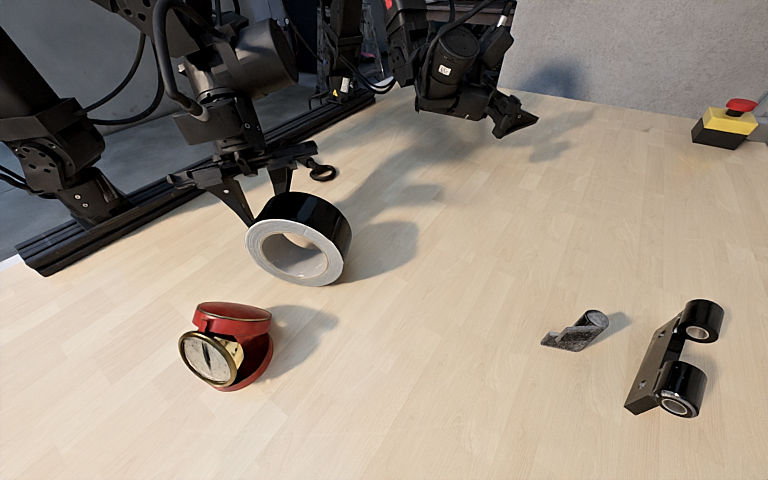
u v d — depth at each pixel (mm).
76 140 352
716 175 514
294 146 345
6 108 304
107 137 2493
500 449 240
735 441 239
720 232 413
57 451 248
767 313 321
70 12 2098
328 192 512
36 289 375
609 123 679
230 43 278
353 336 316
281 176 328
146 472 236
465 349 302
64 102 340
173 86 189
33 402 277
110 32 2300
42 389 285
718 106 947
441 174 543
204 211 483
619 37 1008
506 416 257
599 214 448
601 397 266
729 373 277
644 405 241
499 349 300
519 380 278
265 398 273
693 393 209
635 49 999
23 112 308
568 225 432
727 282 352
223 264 396
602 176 522
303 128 648
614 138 625
